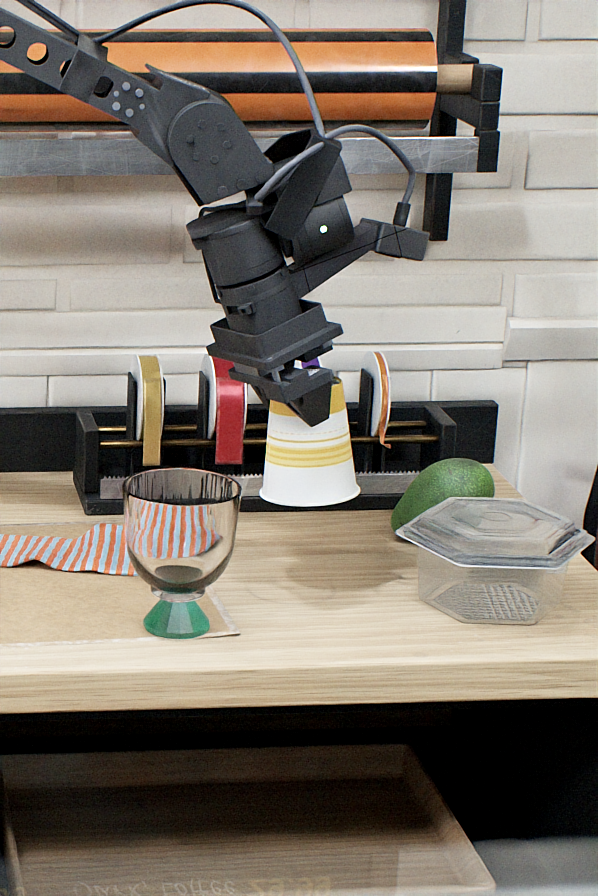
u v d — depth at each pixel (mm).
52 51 1524
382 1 1877
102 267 1943
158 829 1881
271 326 1588
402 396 2004
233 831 1878
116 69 1530
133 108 1541
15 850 1774
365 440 1881
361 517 1861
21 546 1772
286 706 1585
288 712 1587
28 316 1945
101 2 1857
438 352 1989
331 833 1876
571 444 2035
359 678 1552
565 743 1776
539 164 1939
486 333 1986
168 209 1925
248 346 1589
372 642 1585
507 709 1931
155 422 1843
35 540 1783
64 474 1973
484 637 1596
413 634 1601
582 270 1982
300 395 1569
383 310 1972
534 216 1956
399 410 1986
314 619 1629
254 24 1875
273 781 1974
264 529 1829
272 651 1567
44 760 1951
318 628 1611
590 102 1923
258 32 1767
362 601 1666
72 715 1573
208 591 1675
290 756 1970
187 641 1585
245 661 1549
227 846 1851
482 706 1598
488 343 1994
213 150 1538
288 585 1699
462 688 1562
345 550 1779
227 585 1698
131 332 1958
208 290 1955
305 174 1547
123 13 1862
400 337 1981
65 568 1723
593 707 1708
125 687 1539
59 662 1544
